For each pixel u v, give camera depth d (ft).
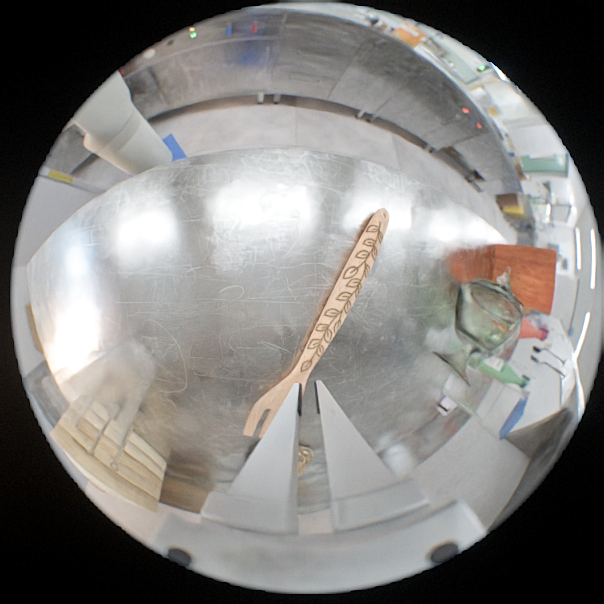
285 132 2.537
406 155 3.339
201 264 0.395
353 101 1.994
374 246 0.459
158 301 0.376
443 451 0.765
